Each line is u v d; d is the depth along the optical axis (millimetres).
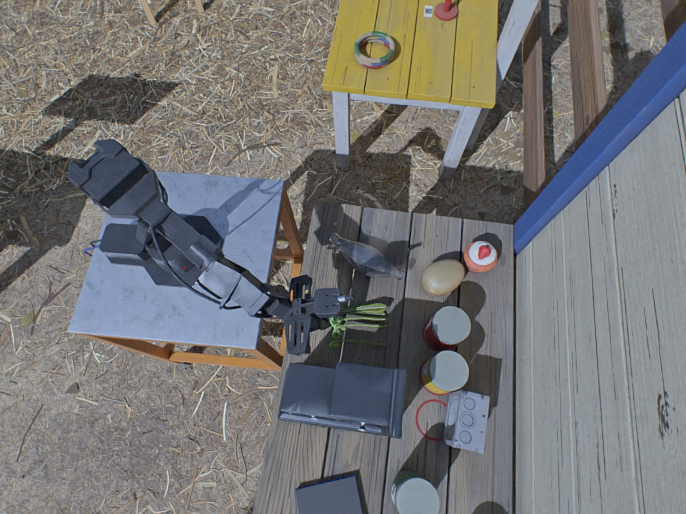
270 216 1119
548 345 780
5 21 2423
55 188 2007
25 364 1707
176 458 1569
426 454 831
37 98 2210
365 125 2103
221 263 673
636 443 506
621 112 601
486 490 807
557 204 793
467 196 1945
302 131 2097
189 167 2034
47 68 2285
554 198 794
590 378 625
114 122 2143
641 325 526
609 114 634
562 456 675
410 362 897
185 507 1510
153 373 1684
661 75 521
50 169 2047
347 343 914
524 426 839
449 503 800
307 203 1949
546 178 1967
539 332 828
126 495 1528
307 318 758
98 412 1634
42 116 2166
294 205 1947
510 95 2152
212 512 1503
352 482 804
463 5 1612
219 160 2045
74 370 1695
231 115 2143
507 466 821
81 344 1732
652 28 2297
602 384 592
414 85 1475
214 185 1157
